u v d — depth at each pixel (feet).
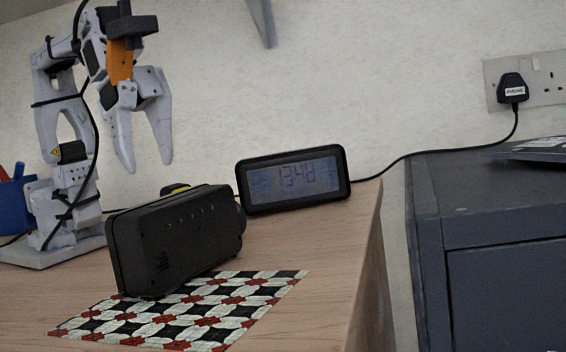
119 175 3.268
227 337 1.235
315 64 2.910
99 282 1.837
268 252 1.885
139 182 3.248
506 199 1.632
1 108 3.371
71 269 2.065
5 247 2.430
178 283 1.607
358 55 2.855
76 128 2.267
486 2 2.668
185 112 3.109
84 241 2.290
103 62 1.708
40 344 1.347
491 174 2.028
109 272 1.945
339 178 2.443
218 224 1.795
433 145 2.858
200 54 3.030
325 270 1.601
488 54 2.714
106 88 1.734
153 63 3.096
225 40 2.986
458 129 2.816
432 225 1.591
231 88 3.028
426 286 1.627
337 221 2.147
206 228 1.740
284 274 1.614
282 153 2.428
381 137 2.908
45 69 2.136
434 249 1.603
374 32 2.816
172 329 1.328
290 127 3.000
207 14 2.980
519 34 2.661
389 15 2.784
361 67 2.863
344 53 2.868
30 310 1.634
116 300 1.609
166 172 3.199
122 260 1.530
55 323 1.490
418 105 2.837
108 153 3.258
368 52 2.841
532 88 2.668
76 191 2.200
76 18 1.666
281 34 2.918
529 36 2.652
